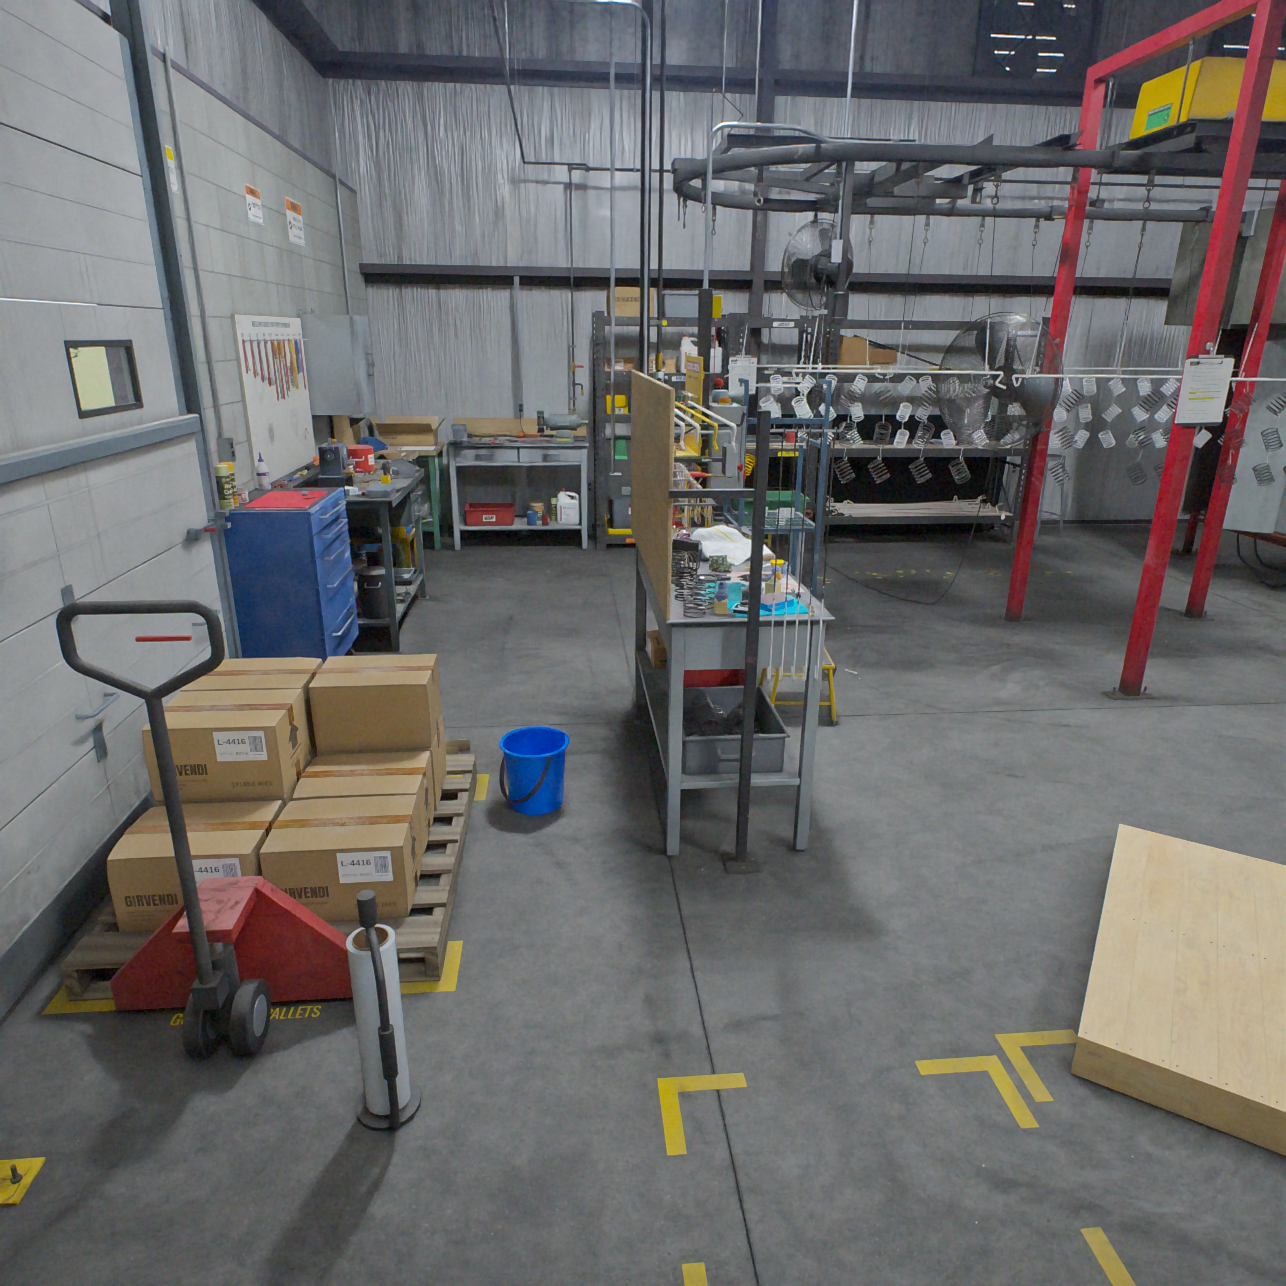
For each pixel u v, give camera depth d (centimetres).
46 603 260.1
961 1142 204.4
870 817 342.5
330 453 478.4
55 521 265.6
